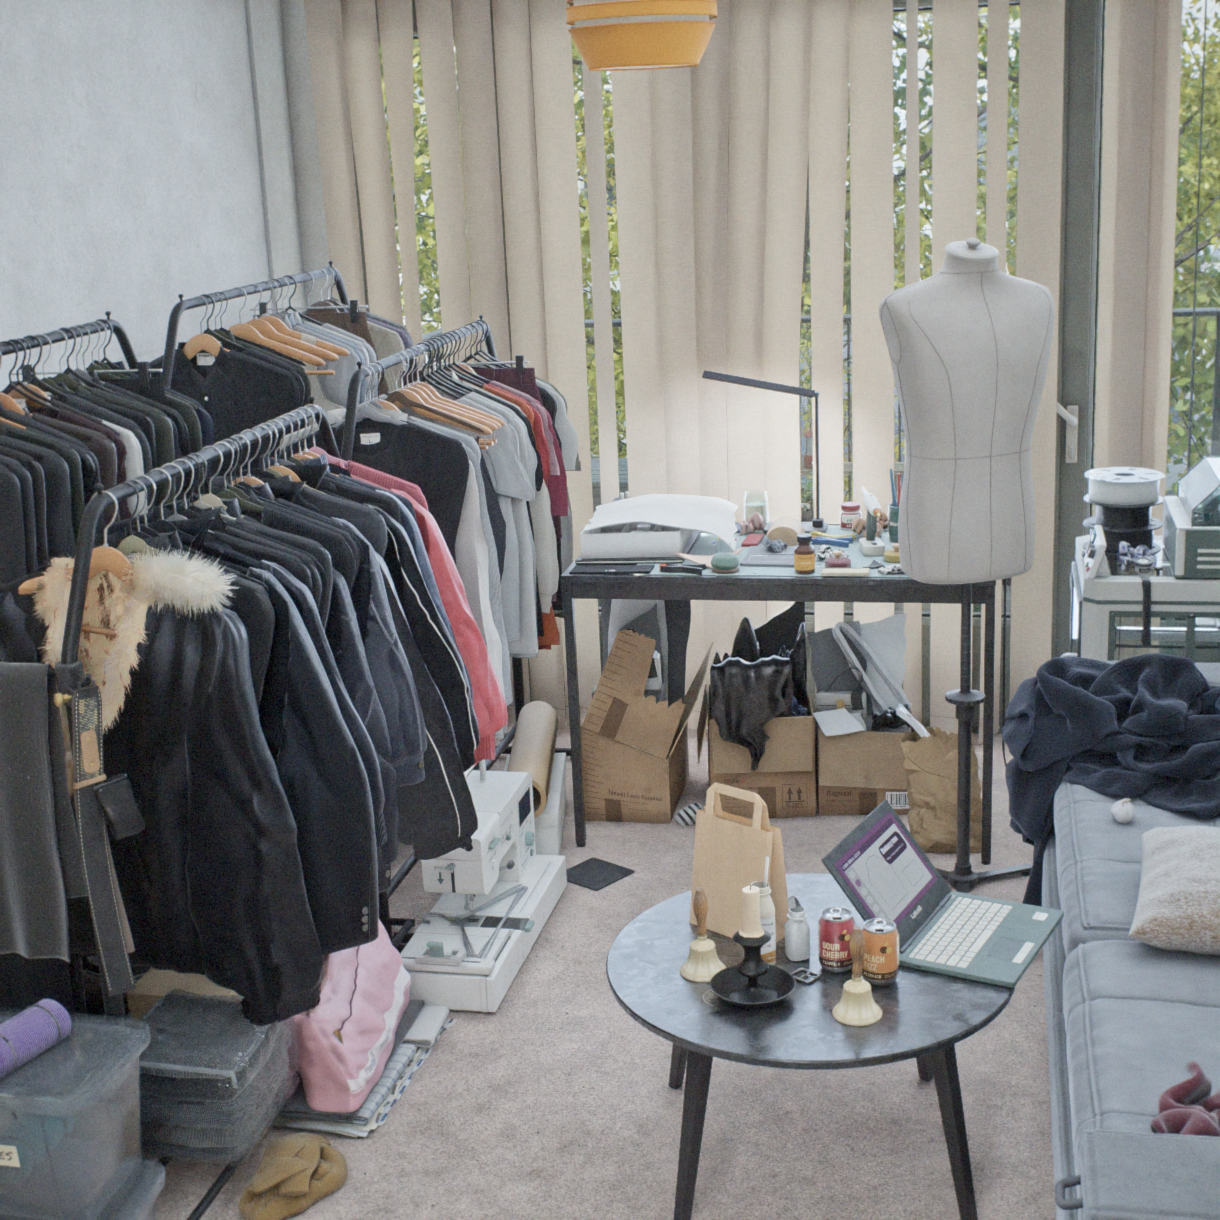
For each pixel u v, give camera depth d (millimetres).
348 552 3158
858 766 4726
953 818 4493
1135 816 3580
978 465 3933
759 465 5162
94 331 3674
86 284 4149
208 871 2832
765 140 4900
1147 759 3755
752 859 3154
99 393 3554
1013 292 3905
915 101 4819
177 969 2975
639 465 5251
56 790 2726
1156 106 4666
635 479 5268
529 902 4129
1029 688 4011
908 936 3140
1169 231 4738
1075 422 5034
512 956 3912
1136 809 3631
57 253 4017
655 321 5106
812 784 4769
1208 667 3989
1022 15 4706
